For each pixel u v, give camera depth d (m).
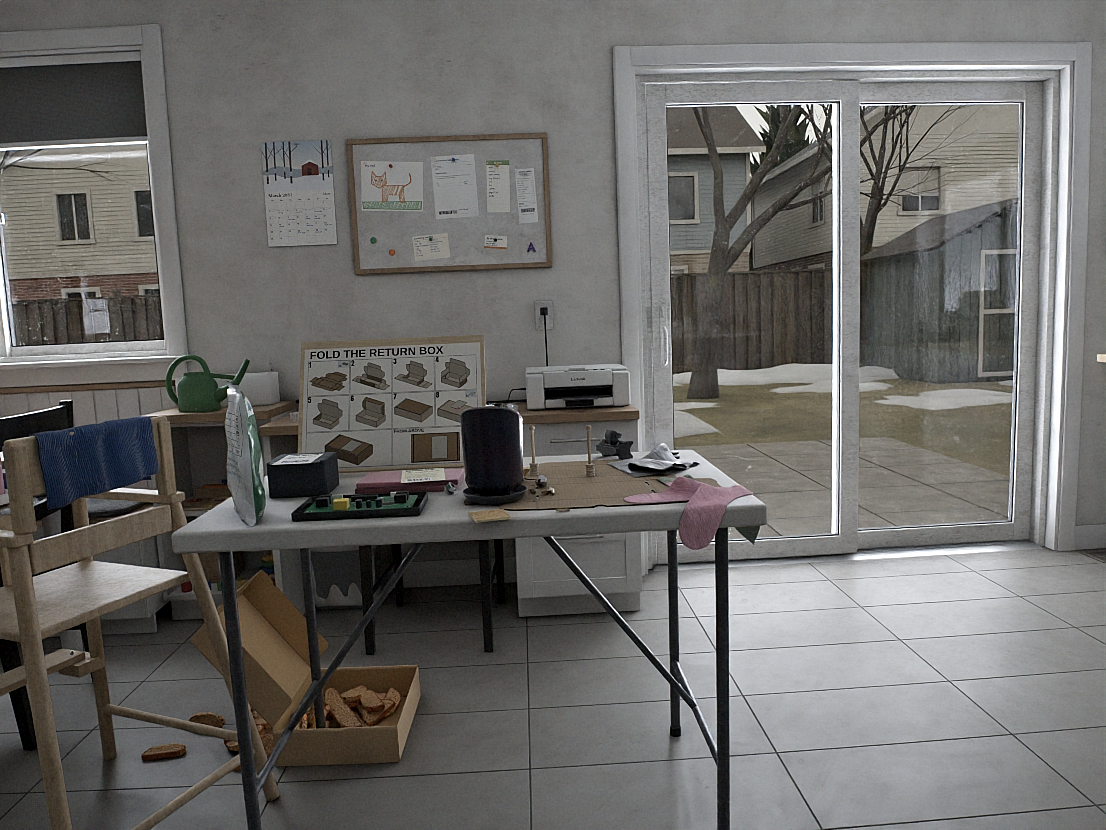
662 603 2.993
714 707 2.179
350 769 1.937
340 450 1.833
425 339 1.909
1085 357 3.312
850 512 3.429
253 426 1.398
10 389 3.092
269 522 1.411
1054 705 2.093
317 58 3.024
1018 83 3.284
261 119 3.042
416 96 3.058
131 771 1.951
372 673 2.303
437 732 2.103
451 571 3.289
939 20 3.111
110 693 2.389
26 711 2.050
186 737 2.114
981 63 3.140
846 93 3.207
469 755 1.984
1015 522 3.526
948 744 1.934
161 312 3.259
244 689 1.458
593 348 3.212
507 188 3.110
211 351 3.143
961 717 2.059
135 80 3.021
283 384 3.173
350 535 1.375
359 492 1.622
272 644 2.210
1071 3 3.125
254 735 1.788
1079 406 3.321
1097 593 2.884
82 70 3.008
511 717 2.170
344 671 2.300
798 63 3.109
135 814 1.771
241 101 3.030
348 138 3.066
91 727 2.180
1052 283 3.332
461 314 3.171
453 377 1.886
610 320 3.201
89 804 1.813
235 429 1.403
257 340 3.146
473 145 3.084
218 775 1.686
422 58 3.042
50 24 2.961
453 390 1.877
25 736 2.052
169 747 2.032
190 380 2.846
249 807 1.479
